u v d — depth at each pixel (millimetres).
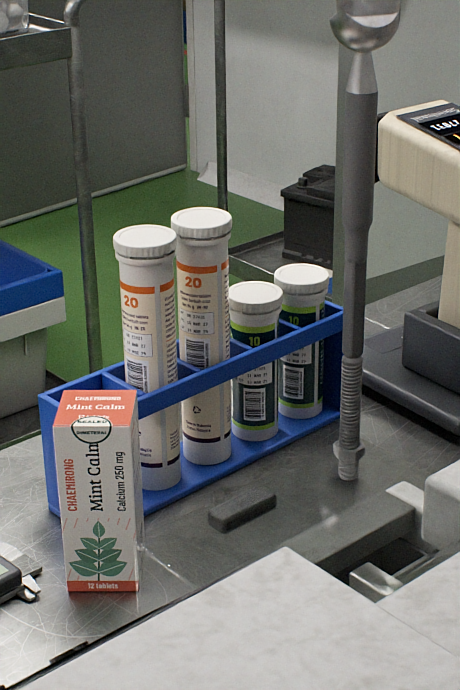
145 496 687
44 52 1902
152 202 3810
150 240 632
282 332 732
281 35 3571
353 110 608
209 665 315
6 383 2197
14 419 2226
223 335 684
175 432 683
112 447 578
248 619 331
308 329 722
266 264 2890
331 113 3509
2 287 2097
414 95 2359
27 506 688
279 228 3586
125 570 610
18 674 562
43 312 2165
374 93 606
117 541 602
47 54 1907
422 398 764
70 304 3105
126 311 647
